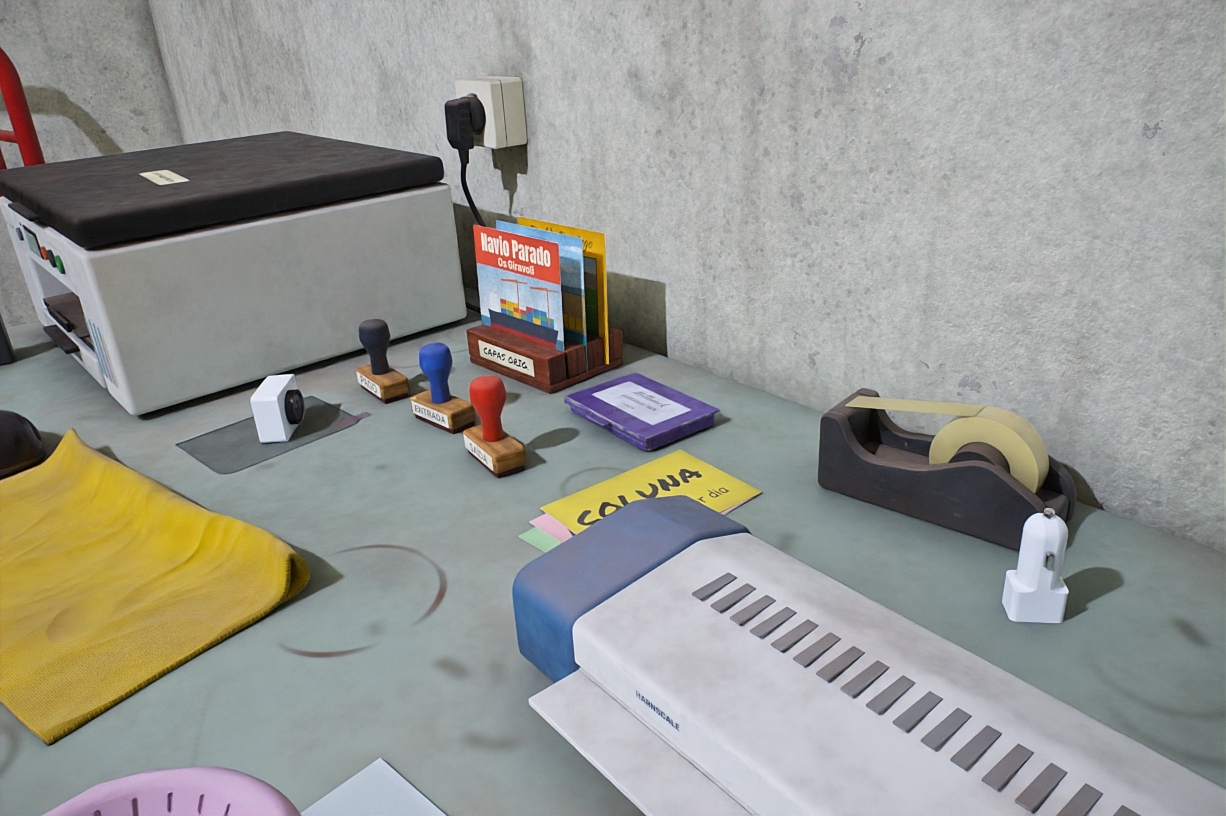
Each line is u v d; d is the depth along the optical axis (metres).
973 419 0.543
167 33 1.660
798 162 0.681
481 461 0.671
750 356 0.784
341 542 0.584
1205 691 0.426
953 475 0.544
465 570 0.548
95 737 0.436
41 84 1.614
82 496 0.649
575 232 0.798
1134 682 0.433
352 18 1.125
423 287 0.918
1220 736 0.401
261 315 0.816
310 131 1.323
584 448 0.688
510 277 0.811
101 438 0.750
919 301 0.640
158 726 0.441
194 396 0.798
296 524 0.608
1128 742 0.330
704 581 0.422
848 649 0.371
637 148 0.810
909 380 0.667
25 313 1.698
